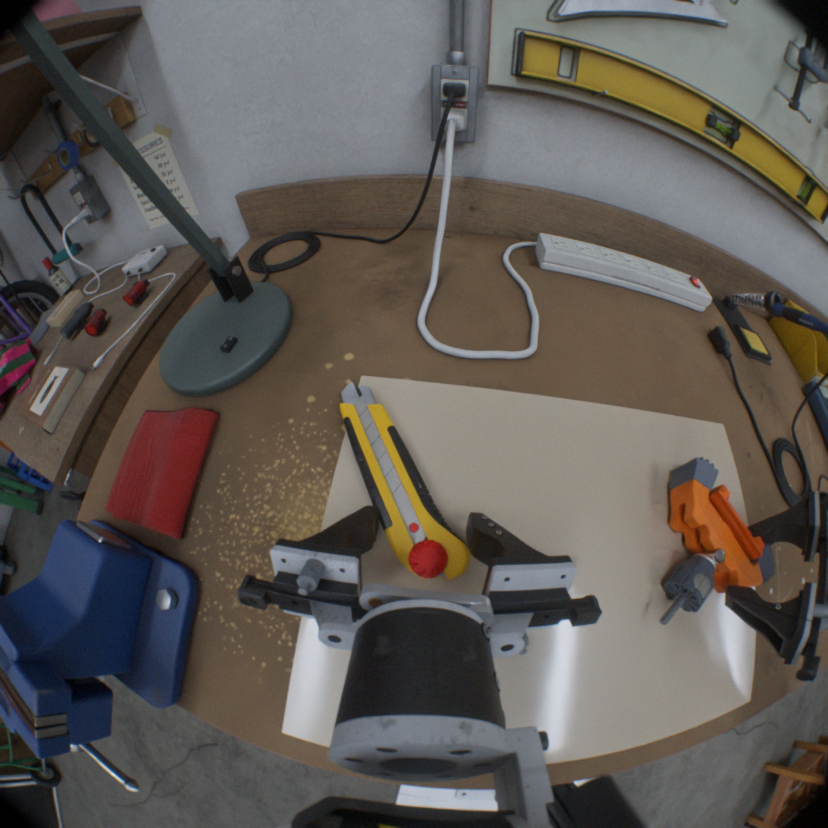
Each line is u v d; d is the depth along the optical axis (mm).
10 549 854
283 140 334
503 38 174
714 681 115
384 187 377
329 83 257
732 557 140
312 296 352
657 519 198
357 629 102
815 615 54
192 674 149
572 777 103
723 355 285
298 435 254
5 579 739
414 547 179
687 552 180
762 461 213
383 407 243
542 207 361
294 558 126
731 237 295
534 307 319
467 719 56
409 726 53
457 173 369
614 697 132
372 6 156
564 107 244
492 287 350
